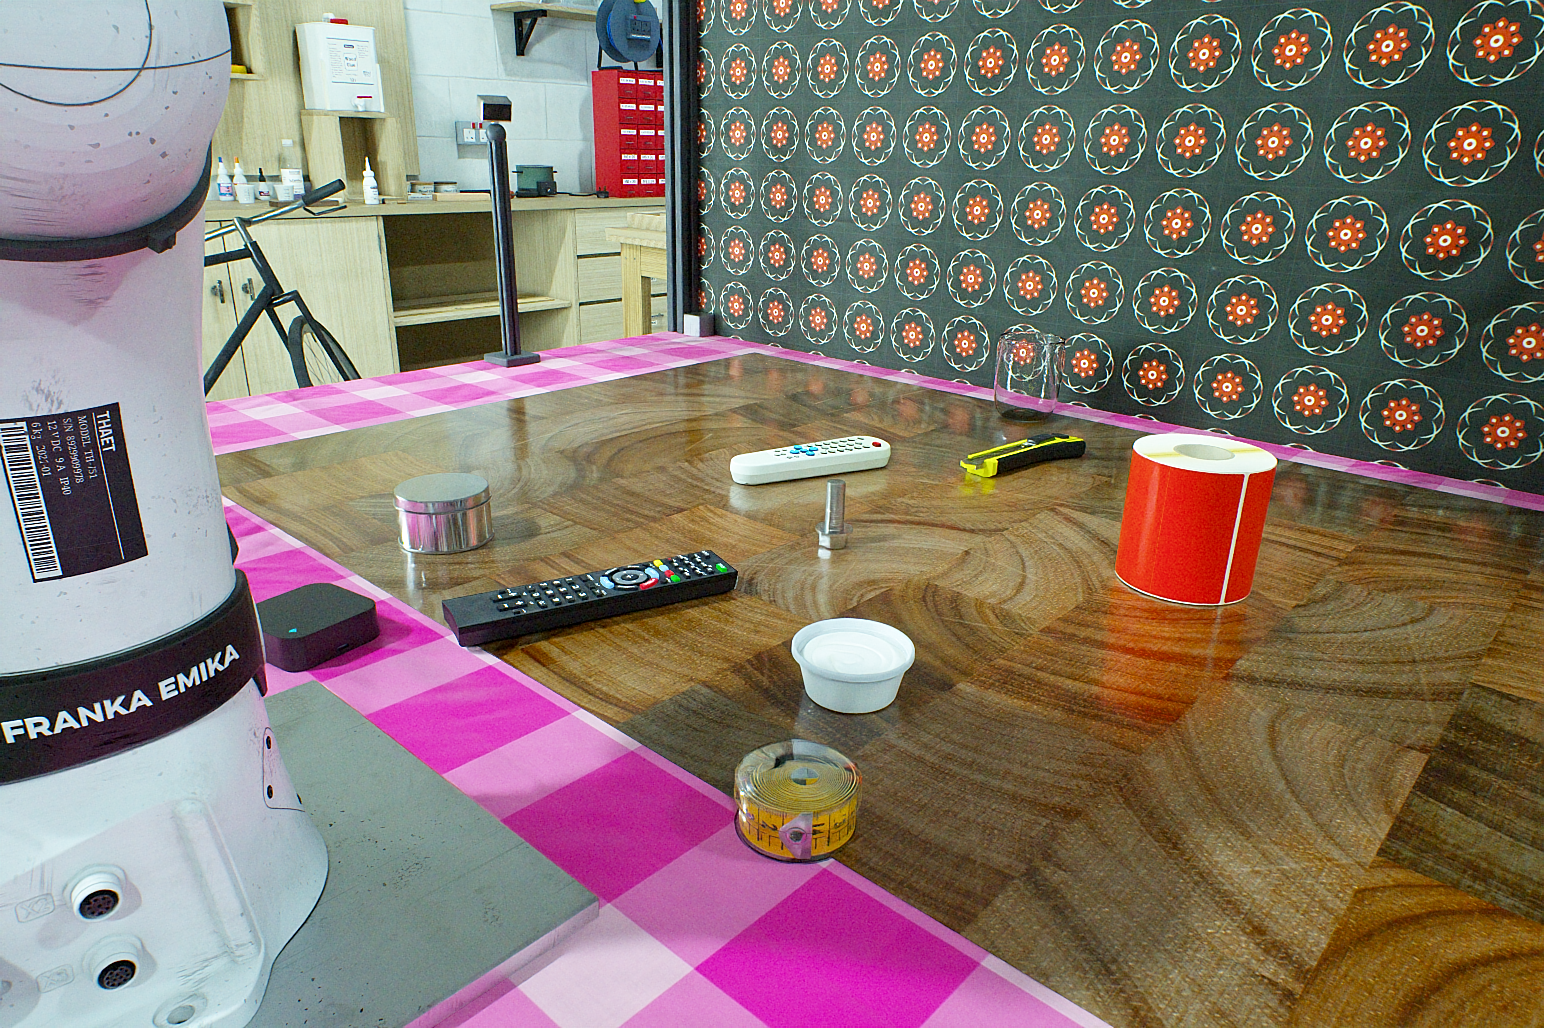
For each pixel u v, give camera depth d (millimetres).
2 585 319
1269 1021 397
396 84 3851
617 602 700
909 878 467
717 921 441
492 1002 398
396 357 3646
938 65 1342
